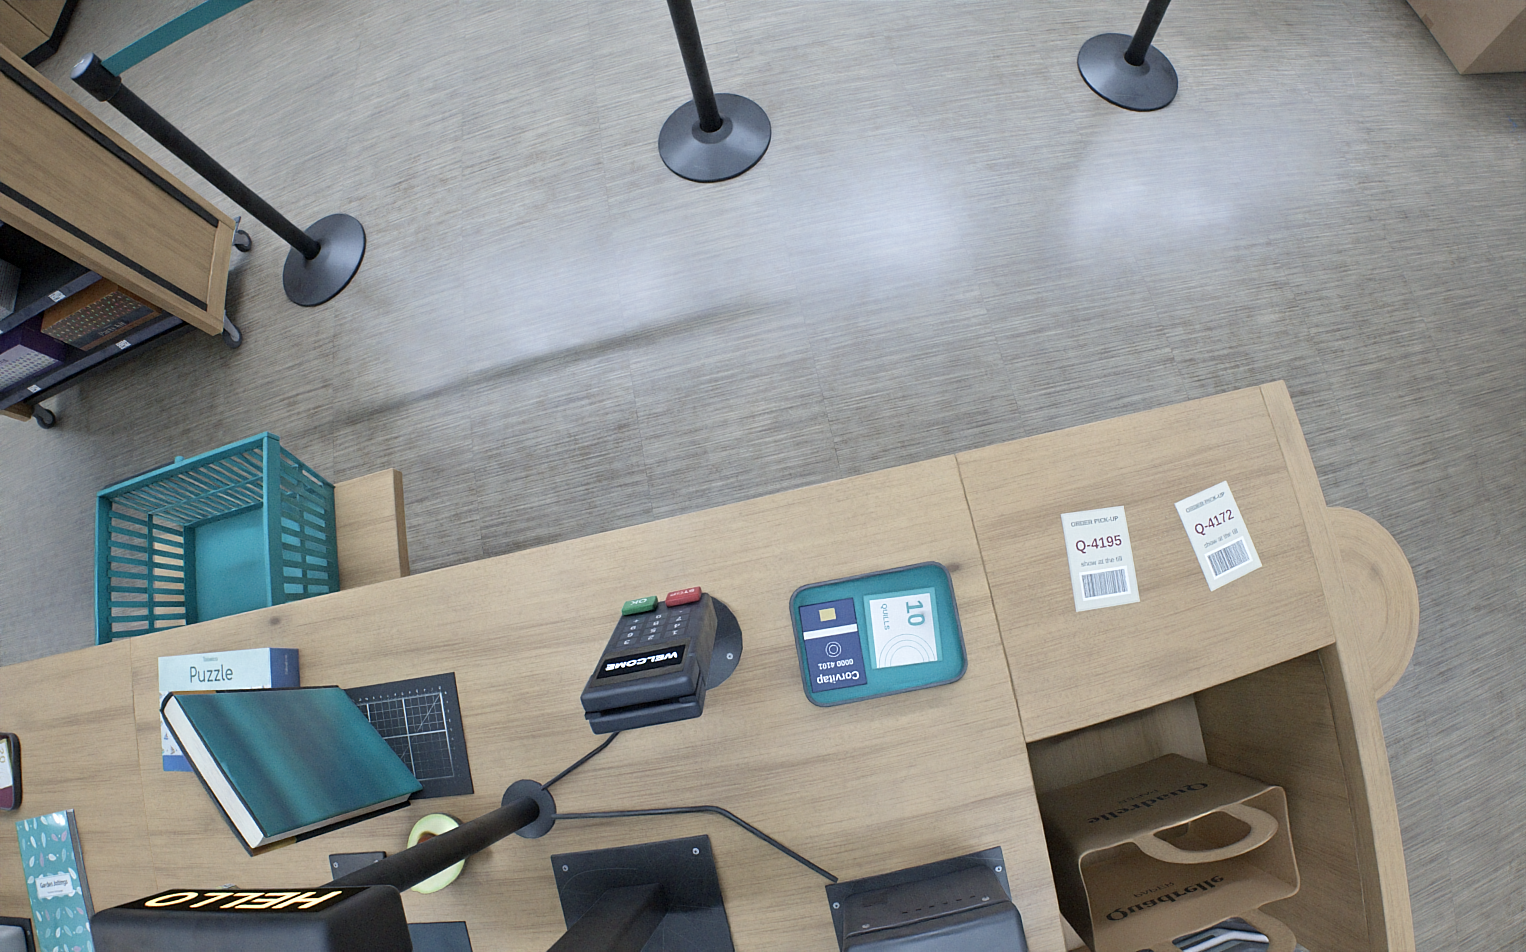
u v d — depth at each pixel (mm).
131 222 1435
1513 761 1362
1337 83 1836
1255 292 1693
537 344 1791
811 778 656
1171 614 664
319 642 716
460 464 1734
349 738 634
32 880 654
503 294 1833
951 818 638
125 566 1754
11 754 706
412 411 1778
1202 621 660
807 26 1975
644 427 1719
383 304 1862
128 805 686
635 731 676
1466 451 1553
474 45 2072
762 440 1691
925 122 1864
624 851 645
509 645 702
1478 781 1364
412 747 682
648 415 1725
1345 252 1703
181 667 670
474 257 1869
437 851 474
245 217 2000
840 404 1698
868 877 628
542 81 2002
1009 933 491
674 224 1840
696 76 1620
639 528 720
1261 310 1681
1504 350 1605
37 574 1779
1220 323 1680
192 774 691
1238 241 1728
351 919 274
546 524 1683
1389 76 1837
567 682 690
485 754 679
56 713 719
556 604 709
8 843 681
